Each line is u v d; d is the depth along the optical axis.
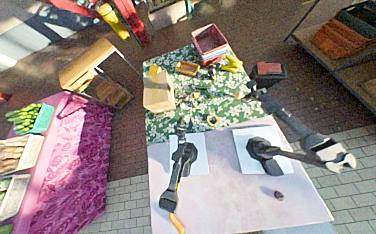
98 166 1.576
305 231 0.766
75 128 1.436
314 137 0.330
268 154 0.559
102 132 1.807
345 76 1.290
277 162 0.620
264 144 0.646
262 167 0.668
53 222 1.021
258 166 0.676
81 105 1.594
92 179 1.468
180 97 1.028
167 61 1.266
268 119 0.776
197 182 0.730
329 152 0.301
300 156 0.406
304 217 0.555
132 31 2.650
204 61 1.010
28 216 0.890
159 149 0.882
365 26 1.071
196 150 0.792
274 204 0.601
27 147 1.019
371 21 1.184
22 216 0.864
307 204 0.571
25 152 0.999
